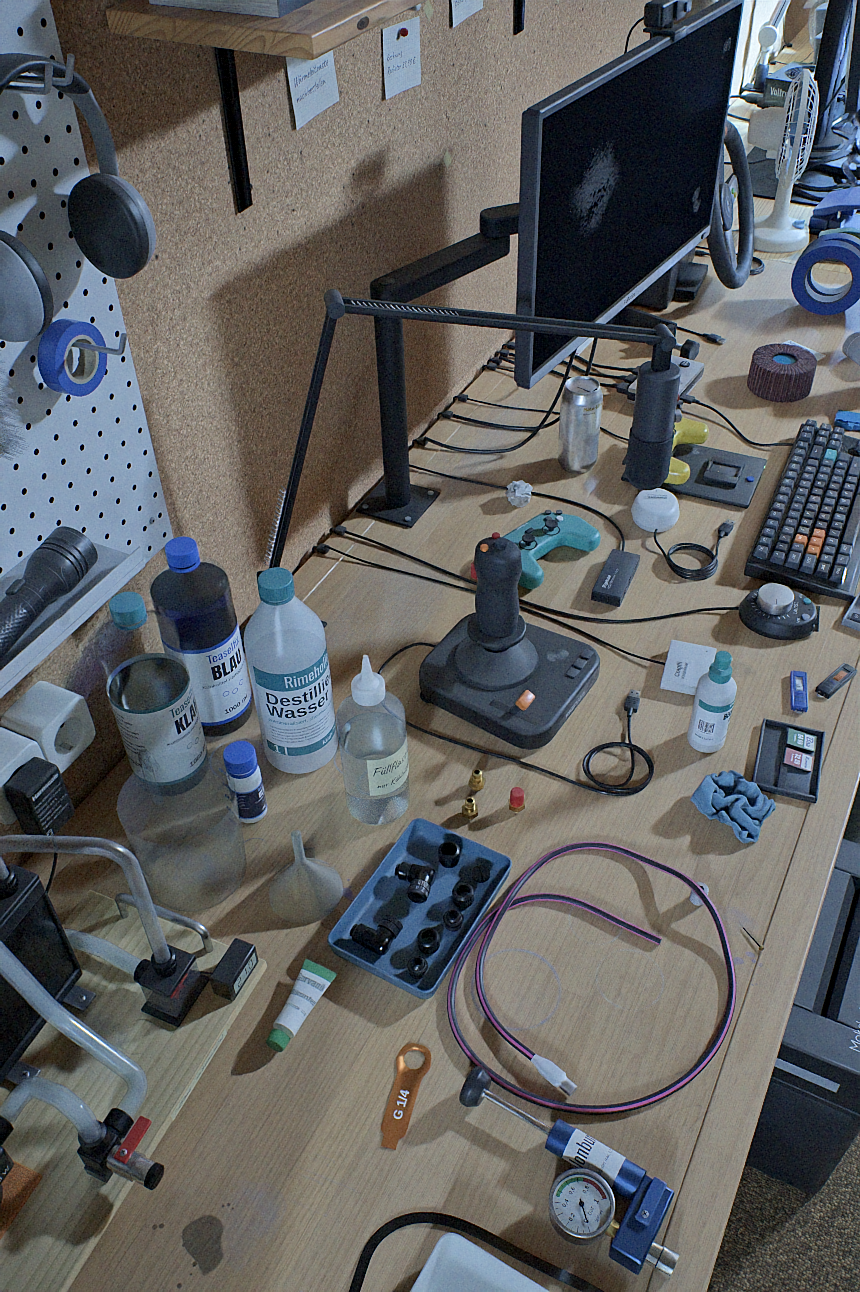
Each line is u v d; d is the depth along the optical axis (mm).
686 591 1424
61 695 1075
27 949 930
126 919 1063
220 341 1192
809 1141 1488
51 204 896
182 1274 852
